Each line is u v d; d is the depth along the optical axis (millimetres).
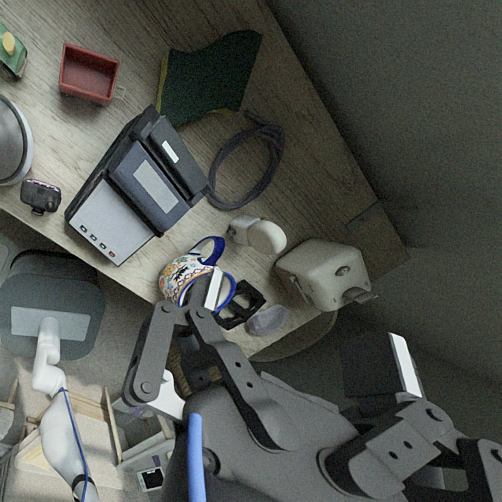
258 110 285
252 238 334
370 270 429
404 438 77
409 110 246
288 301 472
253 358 1075
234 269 424
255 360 1067
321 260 347
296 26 248
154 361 98
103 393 1735
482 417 658
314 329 995
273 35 247
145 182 248
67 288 803
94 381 1637
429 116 239
